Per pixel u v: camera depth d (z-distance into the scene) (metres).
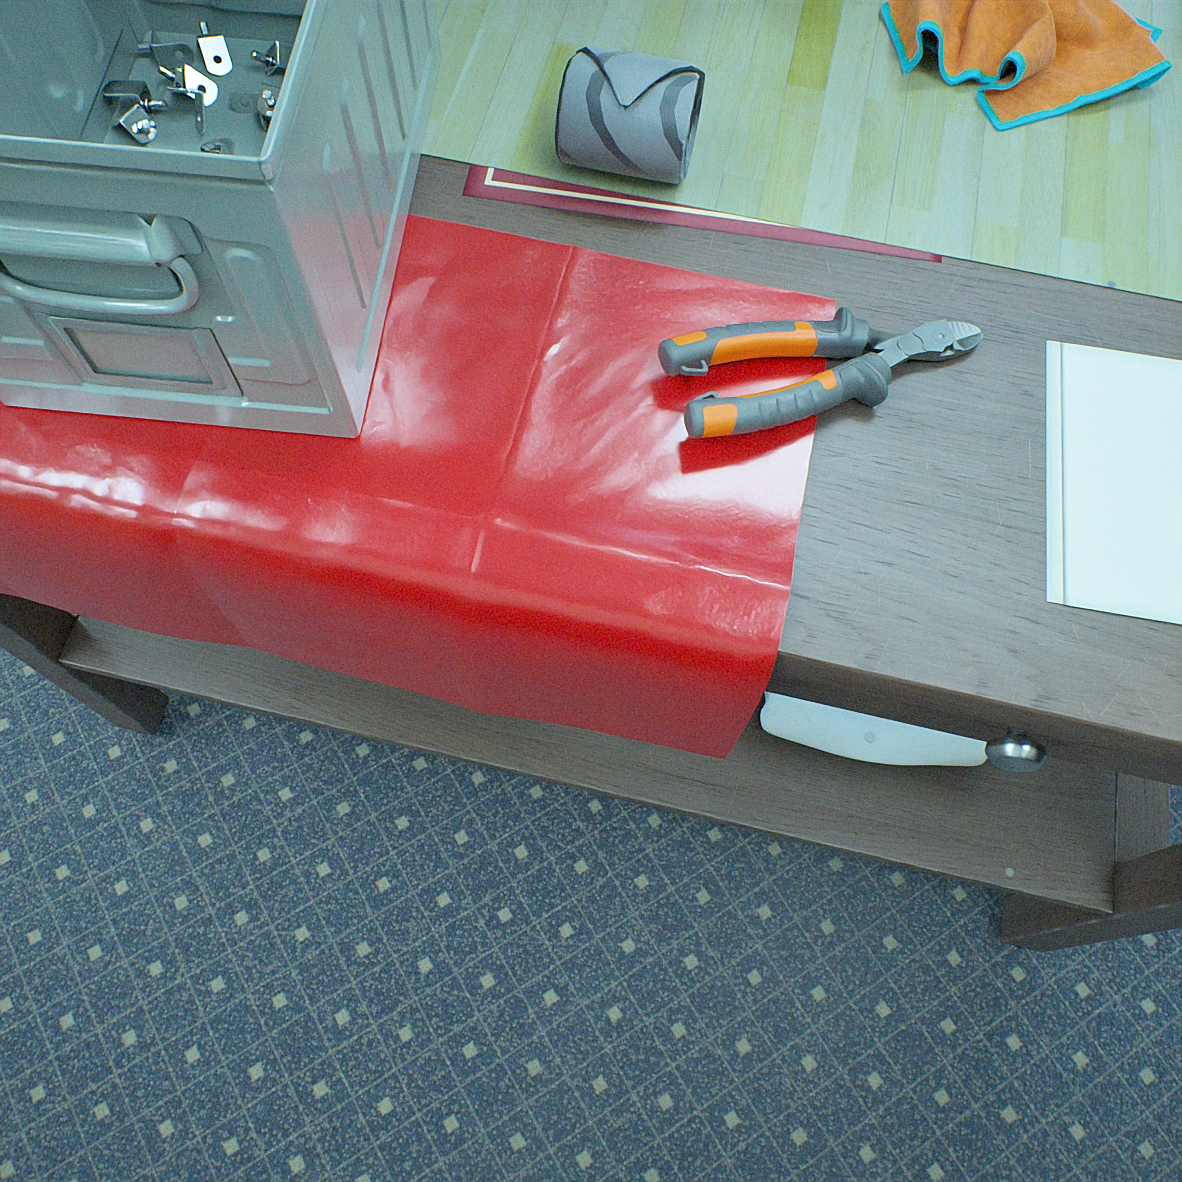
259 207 0.405
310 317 0.467
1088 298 0.612
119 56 0.653
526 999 1.239
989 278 0.617
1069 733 0.522
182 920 1.268
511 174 0.642
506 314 0.598
